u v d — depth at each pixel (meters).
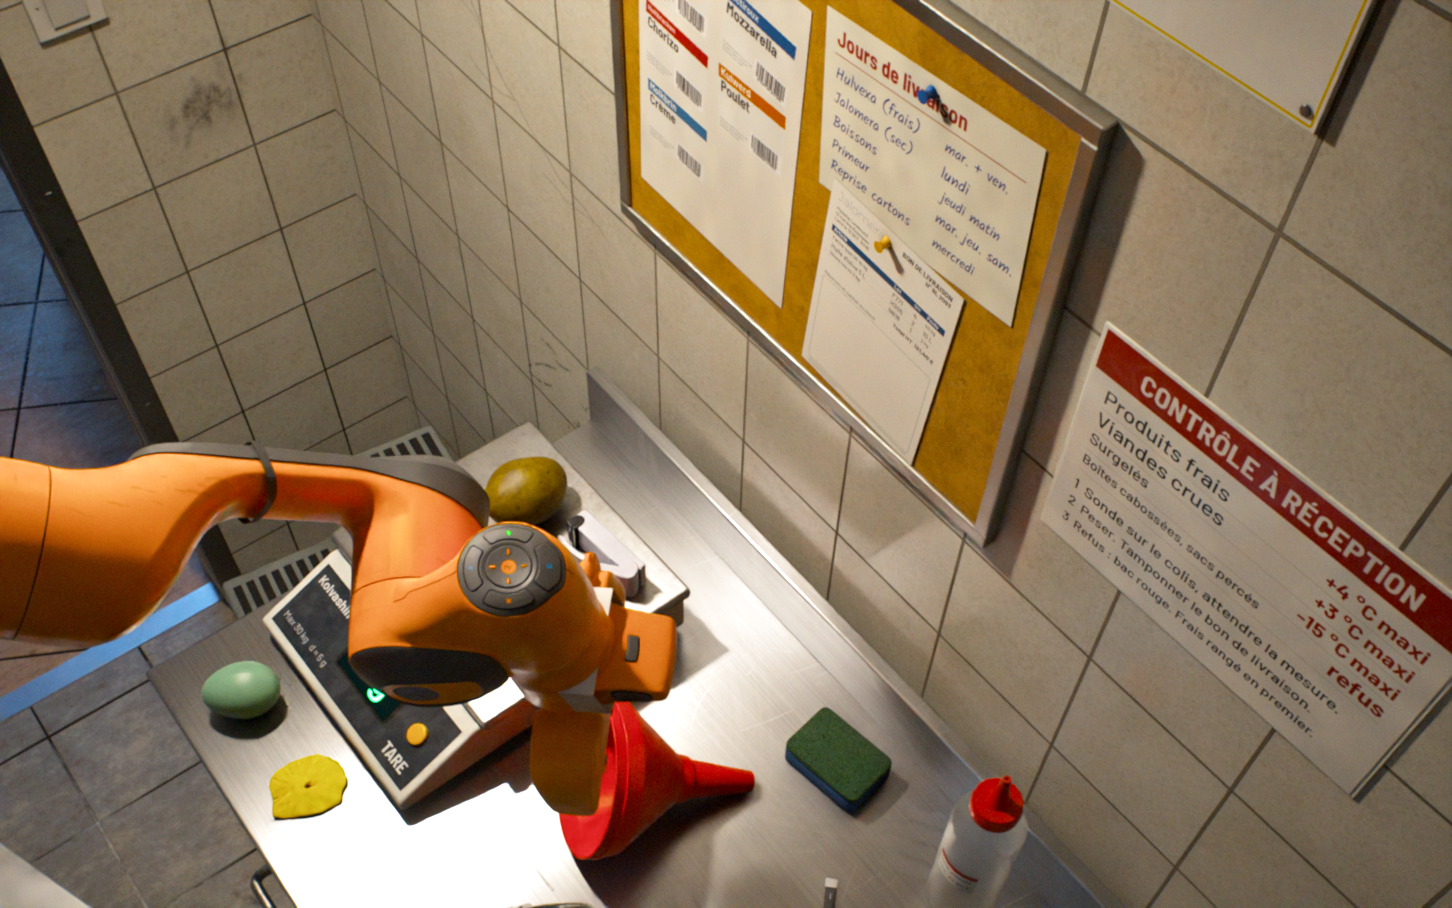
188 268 2.020
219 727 1.465
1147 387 0.926
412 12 1.597
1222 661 1.010
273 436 2.353
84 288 1.933
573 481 1.542
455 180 1.758
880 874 1.385
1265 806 1.062
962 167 0.951
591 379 1.634
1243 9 0.720
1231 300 0.832
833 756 1.421
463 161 1.704
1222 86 0.760
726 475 1.552
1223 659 1.008
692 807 1.422
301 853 1.388
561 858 1.390
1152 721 1.126
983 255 0.981
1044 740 1.283
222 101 1.876
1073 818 1.314
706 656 1.523
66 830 2.346
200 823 2.356
